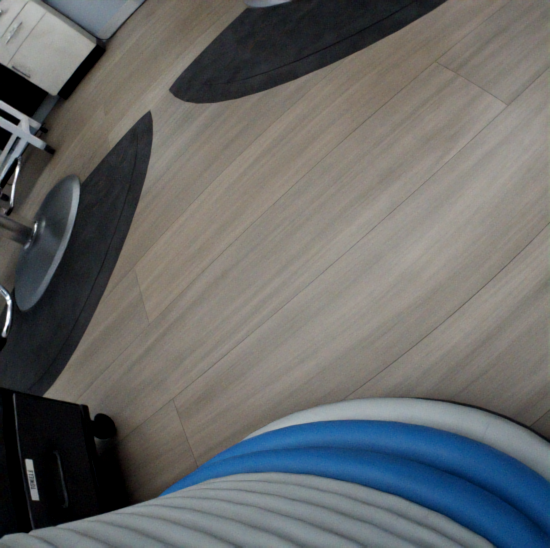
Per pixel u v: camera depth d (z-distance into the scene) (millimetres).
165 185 959
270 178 747
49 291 1181
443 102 580
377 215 588
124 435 751
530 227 443
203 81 1038
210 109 970
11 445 707
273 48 900
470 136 534
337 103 716
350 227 609
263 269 681
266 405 587
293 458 280
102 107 1547
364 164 633
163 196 946
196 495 245
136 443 723
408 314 511
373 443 298
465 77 568
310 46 818
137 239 950
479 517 189
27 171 2076
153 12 1787
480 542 172
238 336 664
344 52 753
